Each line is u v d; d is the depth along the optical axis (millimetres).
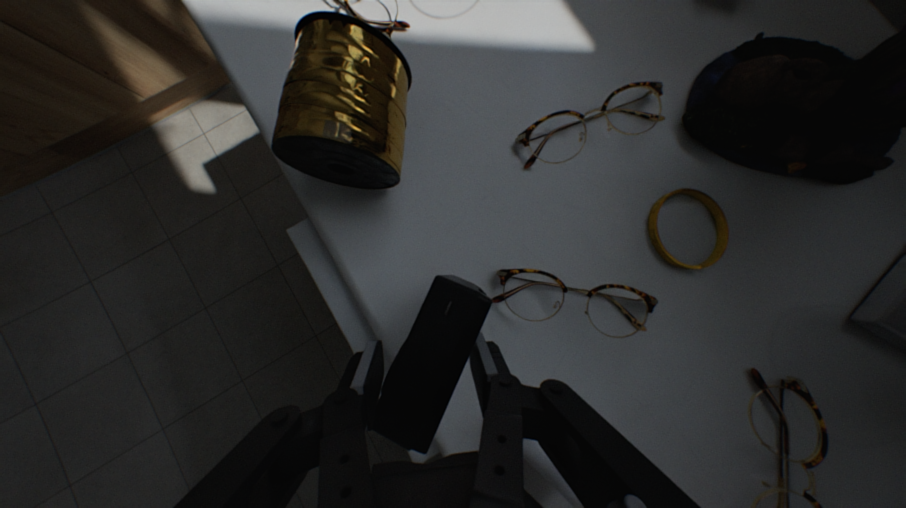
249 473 77
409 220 255
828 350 232
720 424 230
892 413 227
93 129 1110
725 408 231
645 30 262
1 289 1159
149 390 1103
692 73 256
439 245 251
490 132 259
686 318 238
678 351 236
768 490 211
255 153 1173
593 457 82
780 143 229
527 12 268
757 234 242
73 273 1155
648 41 261
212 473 78
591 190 250
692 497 226
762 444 221
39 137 1006
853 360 231
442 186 256
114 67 932
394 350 245
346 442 80
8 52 822
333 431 89
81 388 1113
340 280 270
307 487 1048
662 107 255
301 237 276
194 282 1134
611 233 246
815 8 257
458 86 264
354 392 106
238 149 1177
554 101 259
